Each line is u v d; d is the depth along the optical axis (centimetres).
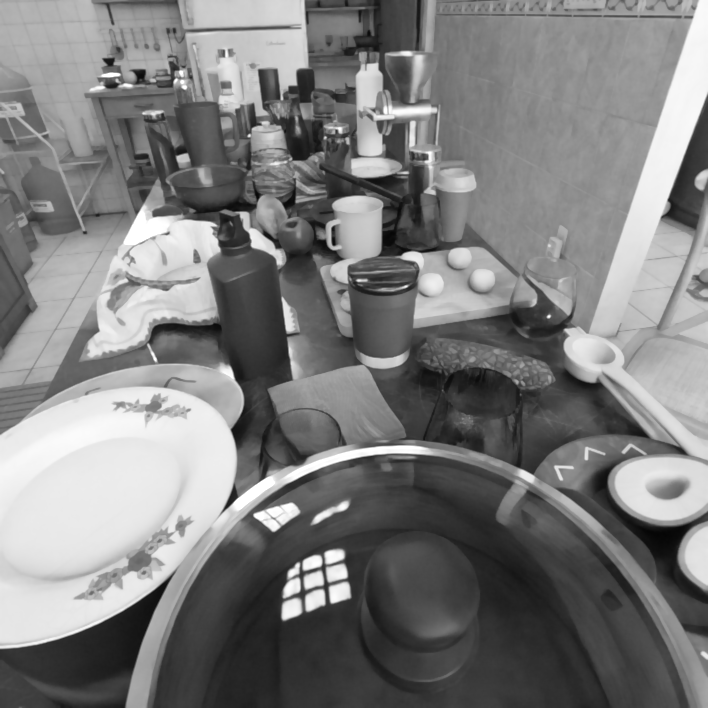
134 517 29.3
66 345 215.2
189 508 28.1
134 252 72.1
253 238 71.0
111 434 34.8
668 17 145.3
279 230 83.1
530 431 49.2
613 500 38.7
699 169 298.0
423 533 18.7
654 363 119.6
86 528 28.7
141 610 25.4
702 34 140.6
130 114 279.8
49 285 264.2
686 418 106.7
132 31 295.0
